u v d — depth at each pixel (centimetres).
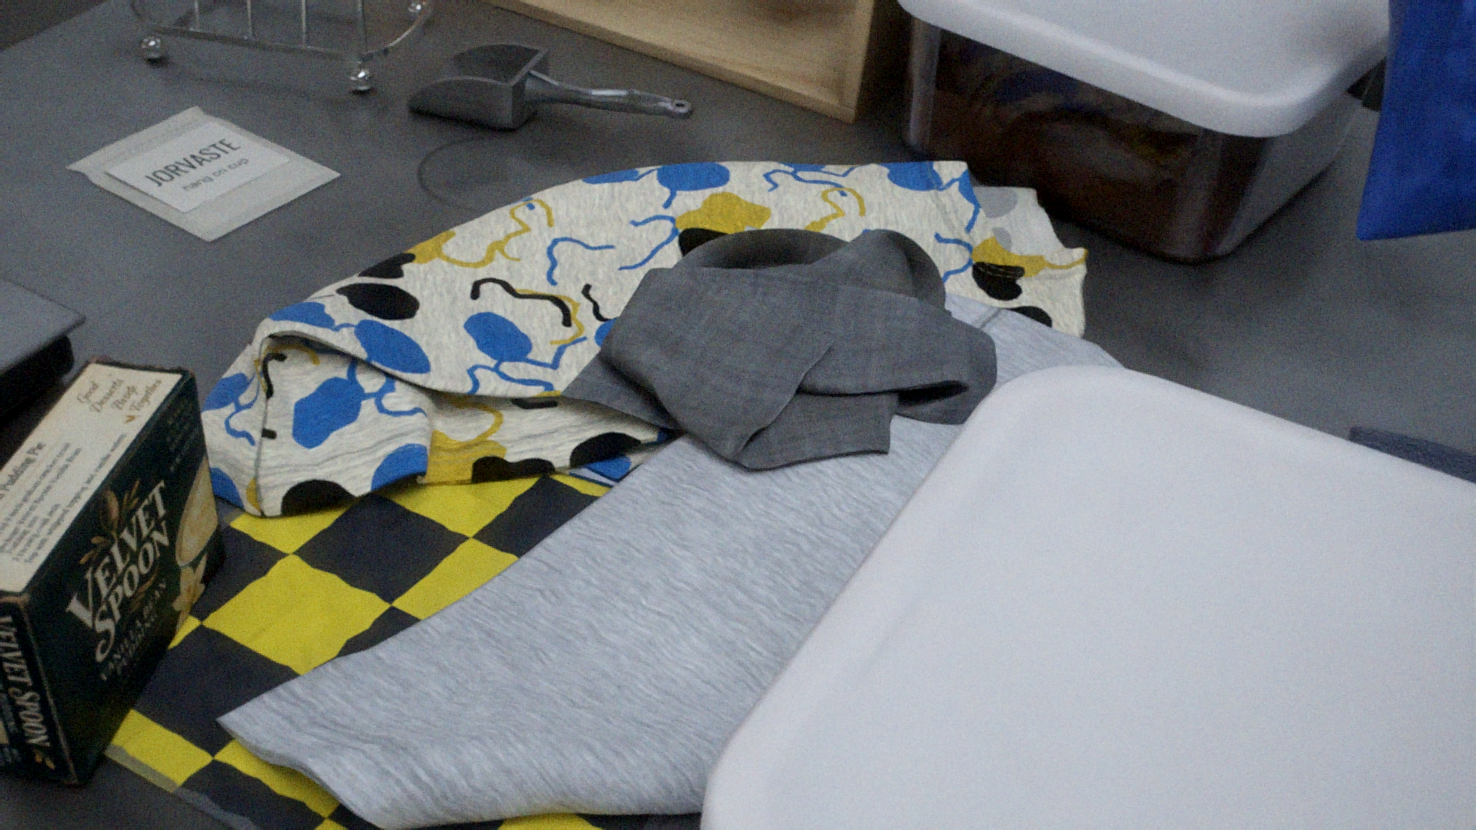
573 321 69.3
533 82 82.6
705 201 74.5
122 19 89.5
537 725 53.3
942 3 77.0
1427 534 39.6
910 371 65.1
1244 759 34.1
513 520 63.4
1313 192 85.3
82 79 84.6
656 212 73.6
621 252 72.8
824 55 89.9
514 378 66.6
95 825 51.9
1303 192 85.2
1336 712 35.2
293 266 74.1
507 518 63.4
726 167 76.5
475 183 80.0
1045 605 36.9
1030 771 33.5
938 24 77.7
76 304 71.1
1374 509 40.1
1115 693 35.2
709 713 55.3
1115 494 39.8
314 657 57.7
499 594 59.7
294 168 79.4
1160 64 73.4
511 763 52.1
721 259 69.7
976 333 69.2
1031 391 41.9
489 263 71.6
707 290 68.3
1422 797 33.6
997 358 69.8
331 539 61.9
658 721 54.5
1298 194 85.0
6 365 62.8
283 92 84.9
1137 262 79.3
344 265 74.5
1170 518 39.3
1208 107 72.2
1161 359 73.9
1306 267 80.2
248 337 70.3
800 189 75.2
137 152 79.5
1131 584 37.6
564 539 61.0
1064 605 37.0
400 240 76.1
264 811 52.8
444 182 79.8
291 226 76.3
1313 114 74.2
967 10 76.4
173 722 55.1
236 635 58.1
